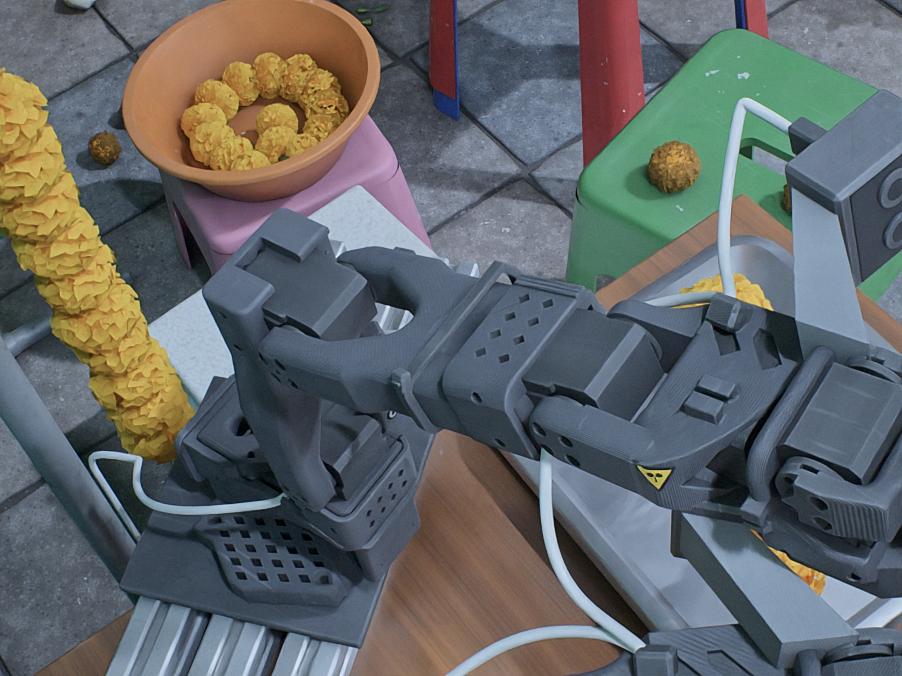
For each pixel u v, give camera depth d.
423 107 2.037
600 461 0.418
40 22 2.242
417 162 1.976
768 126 1.345
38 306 1.899
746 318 0.420
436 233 1.898
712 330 0.423
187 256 1.880
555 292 0.455
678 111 1.368
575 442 0.419
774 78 1.380
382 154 1.662
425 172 1.963
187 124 1.671
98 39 2.202
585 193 1.323
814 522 0.372
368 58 1.615
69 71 2.166
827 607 0.401
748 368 0.409
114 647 0.759
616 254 1.345
